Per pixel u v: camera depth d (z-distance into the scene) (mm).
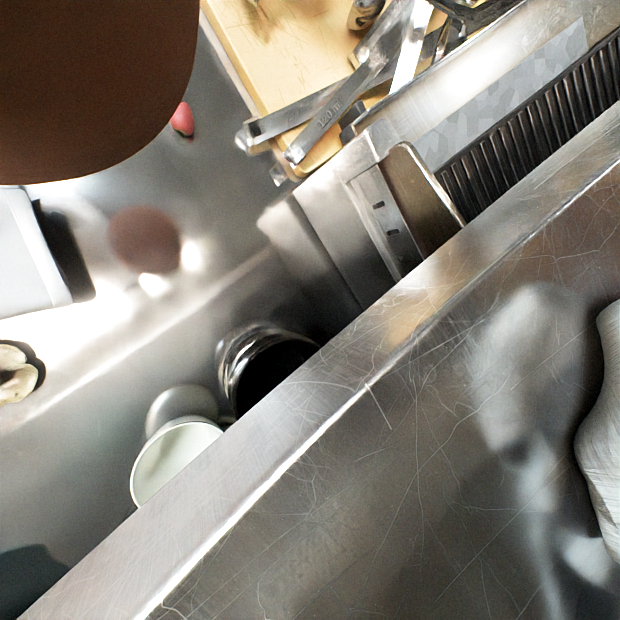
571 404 124
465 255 122
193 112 349
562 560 125
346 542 89
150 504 100
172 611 72
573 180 126
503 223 128
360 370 94
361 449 89
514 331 110
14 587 322
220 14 336
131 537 92
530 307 113
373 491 91
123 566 84
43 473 321
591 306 125
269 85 359
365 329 116
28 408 312
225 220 368
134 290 337
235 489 82
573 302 121
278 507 80
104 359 331
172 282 350
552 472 122
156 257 342
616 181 124
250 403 380
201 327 365
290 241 401
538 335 115
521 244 109
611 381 113
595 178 120
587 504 130
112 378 335
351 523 89
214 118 357
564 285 118
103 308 327
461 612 107
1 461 309
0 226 254
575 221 118
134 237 334
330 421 85
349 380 93
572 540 127
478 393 106
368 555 92
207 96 353
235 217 372
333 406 87
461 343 101
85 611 79
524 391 114
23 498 317
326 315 428
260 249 386
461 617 107
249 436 99
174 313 353
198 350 365
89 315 324
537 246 112
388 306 121
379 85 413
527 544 118
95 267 323
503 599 114
